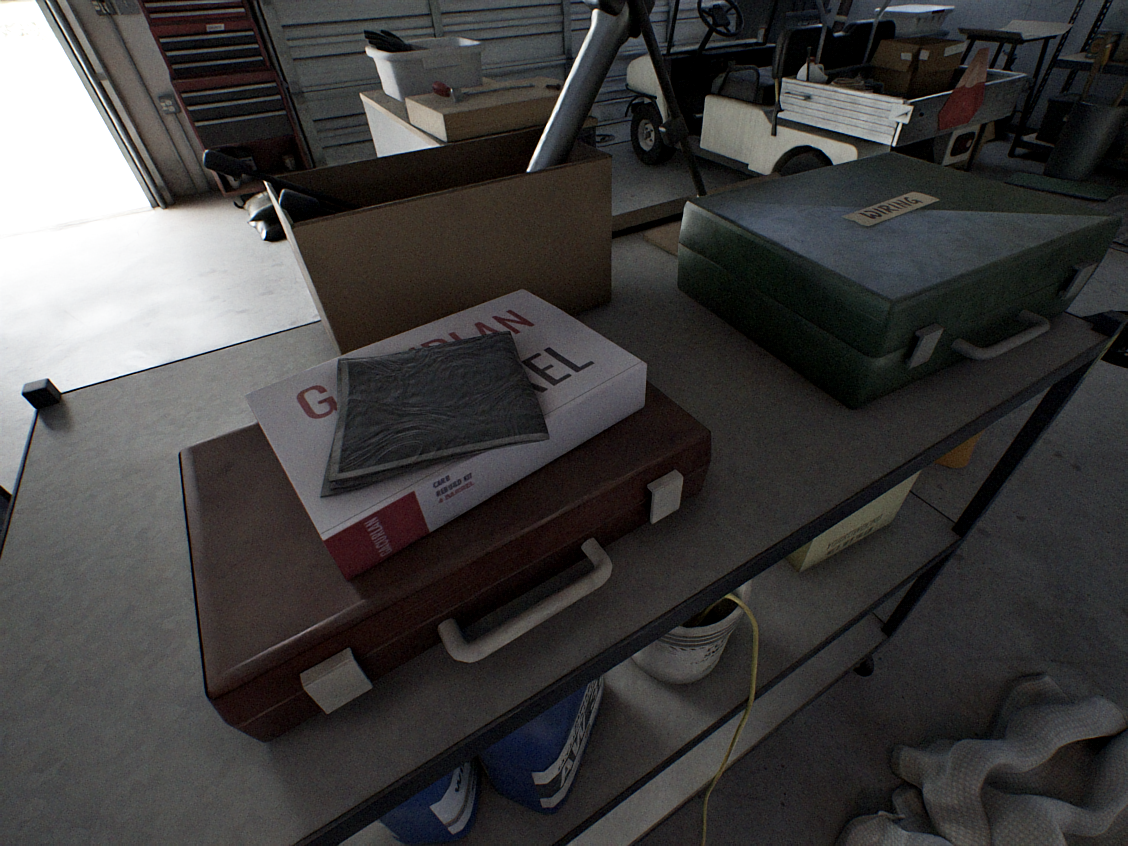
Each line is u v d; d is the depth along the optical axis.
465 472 0.392
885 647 1.426
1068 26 3.891
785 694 1.197
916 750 1.208
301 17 3.902
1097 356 0.740
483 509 0.420
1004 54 4.549
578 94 0.683
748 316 0.715
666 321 0.778
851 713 1.307
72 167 4.928
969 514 0.990
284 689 0.345
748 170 3.586
